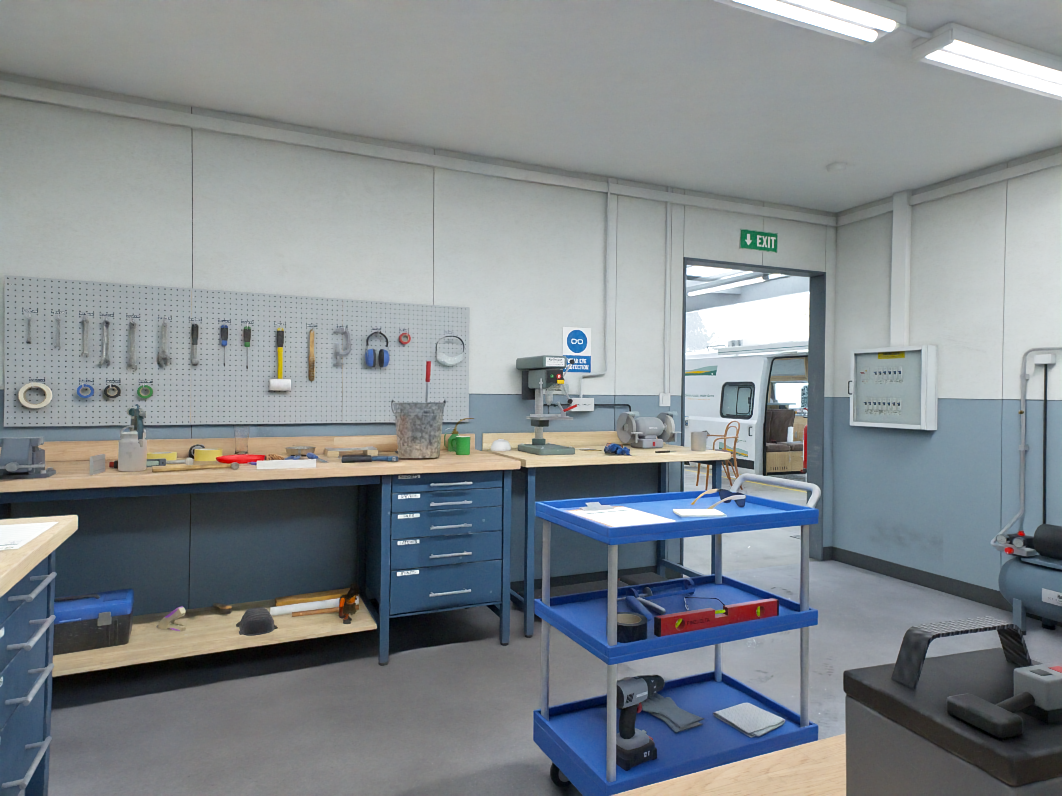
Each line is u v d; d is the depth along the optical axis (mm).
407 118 3347
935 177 4210
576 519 1883
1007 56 2649
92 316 3084
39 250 3024
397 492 3024
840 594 4155
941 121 3359
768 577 4504
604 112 3248
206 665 3003
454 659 3071
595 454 3596
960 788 433
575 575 4133
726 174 4148
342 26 2523
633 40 2593
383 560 2995
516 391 3969
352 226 3572
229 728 2454
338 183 3542
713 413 11059
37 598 1612
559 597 2150
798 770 605
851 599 4058
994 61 2633
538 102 3144
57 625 2673
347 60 2777
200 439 3268
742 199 4654
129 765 2225
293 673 2916
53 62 2869
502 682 2835
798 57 2723
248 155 3364
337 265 3542
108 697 2704
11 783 1413
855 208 4867
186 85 3041
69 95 3042
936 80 2928
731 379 10608
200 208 3279
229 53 2745
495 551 3221
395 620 3581
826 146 3683
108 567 3139
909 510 4464
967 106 3191
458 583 3146
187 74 2936
